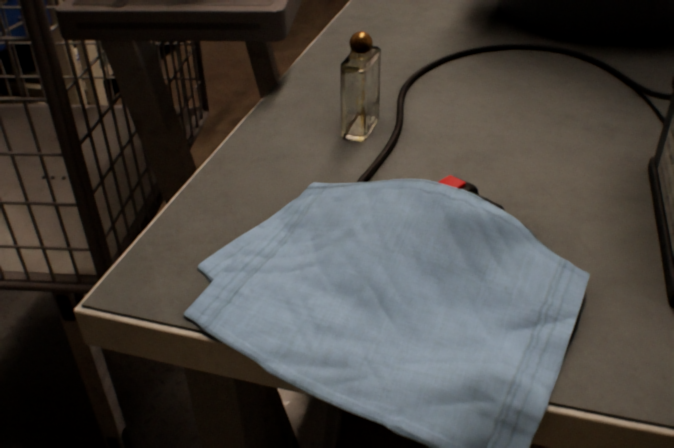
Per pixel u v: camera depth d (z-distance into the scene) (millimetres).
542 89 650
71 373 1184
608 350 369
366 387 350
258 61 1136
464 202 406
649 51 731
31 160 1073
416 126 589
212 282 414
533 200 492
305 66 702
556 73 682
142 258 441
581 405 338
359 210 431
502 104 623
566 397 343
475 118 600
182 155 716
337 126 590
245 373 390
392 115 607
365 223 418
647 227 462
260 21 607
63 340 1251
